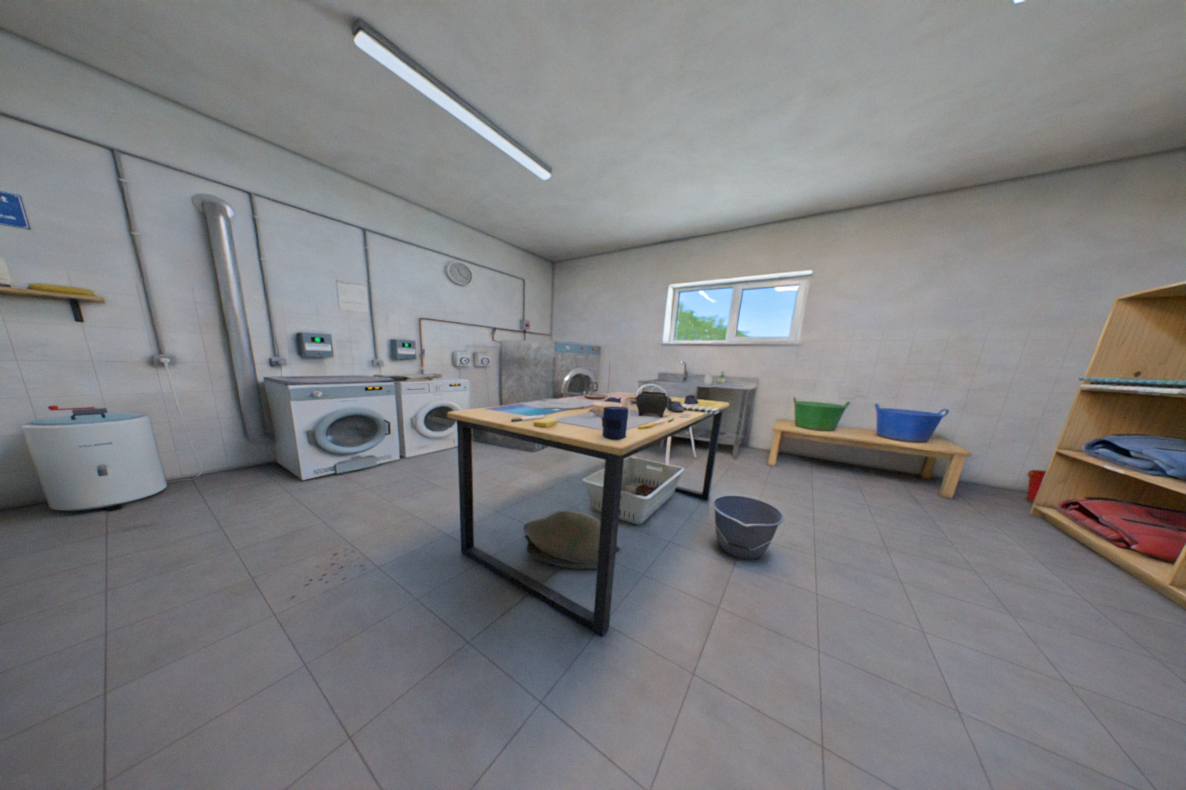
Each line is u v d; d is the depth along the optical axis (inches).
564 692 32.61
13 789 24.05
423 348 126.68
